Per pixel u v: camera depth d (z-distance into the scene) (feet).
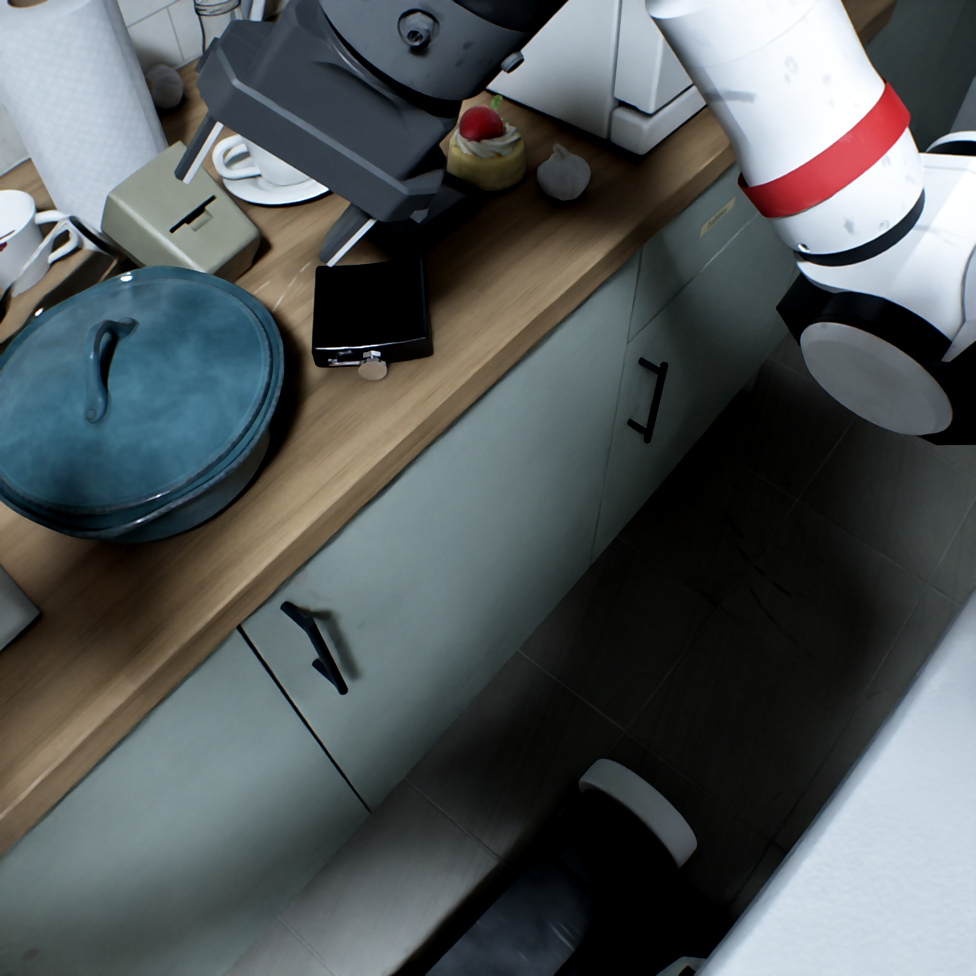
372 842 4.358
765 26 0.903
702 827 4.331
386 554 2.568
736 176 3.148
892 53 3.988
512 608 4.009
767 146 1.045
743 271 3.959
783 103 0.978
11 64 1.987
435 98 1.117
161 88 2.848
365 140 1.158
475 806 4.445
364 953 4.058
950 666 0.248
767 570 5.128
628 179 2.626
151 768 2.146
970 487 5.393
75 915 2.246
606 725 4.657
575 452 3.451
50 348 1.916
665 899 3.646
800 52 0.928
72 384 1.808
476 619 3.657
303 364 2.246
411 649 3.219
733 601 5.027
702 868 4.217
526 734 4.648
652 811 3.771
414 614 3.036
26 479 1.745
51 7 1.963
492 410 2.592
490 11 0.919
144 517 1.692
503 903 3.604
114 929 2.503
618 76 2.449
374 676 3.068
